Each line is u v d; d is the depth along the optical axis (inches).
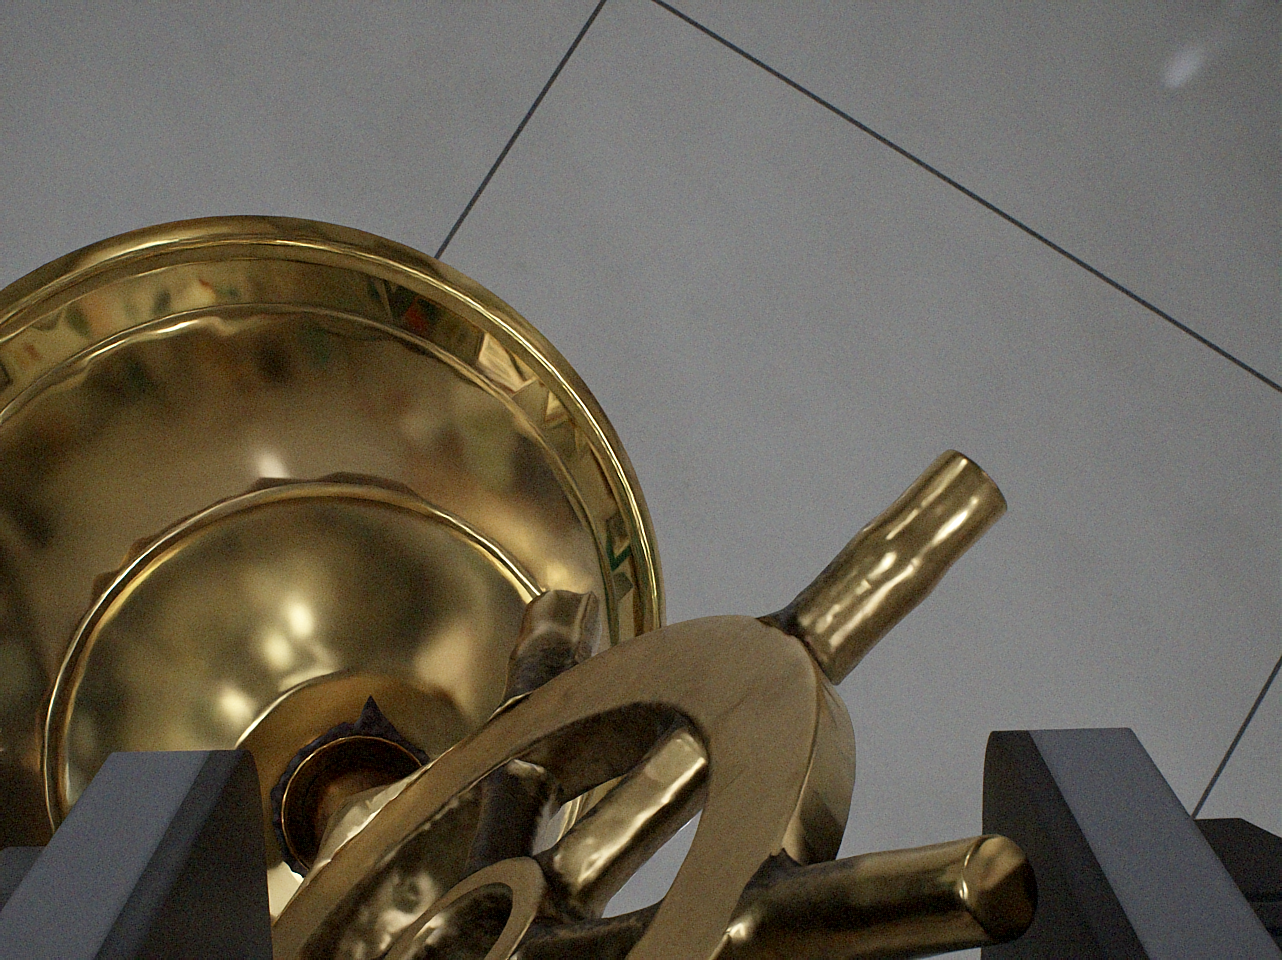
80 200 61.39
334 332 7.85
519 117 62.29
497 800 5.56
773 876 4.31
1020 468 61.95
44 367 7.77
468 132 62.17
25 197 61.32
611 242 62.04
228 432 7.27
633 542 8.55
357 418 7.44
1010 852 3.97
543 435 8.19
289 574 6.54
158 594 6.63
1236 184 63.19
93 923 3.83
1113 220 62.87
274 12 62.26
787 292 62.14
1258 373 62.61
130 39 61.96
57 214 61.31
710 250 62.16
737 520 61.37
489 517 7.32
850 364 62.01
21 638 7.12
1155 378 62.43
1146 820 4.13
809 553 61.38
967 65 63.15
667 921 4.47
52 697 6.75
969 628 61.38
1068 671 61.40
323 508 6.78
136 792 4.47
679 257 62.09
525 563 7.29
